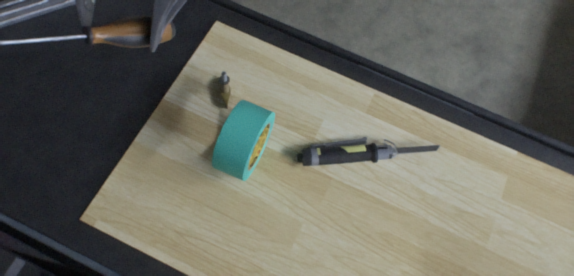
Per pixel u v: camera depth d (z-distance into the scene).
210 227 0.728
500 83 1.960
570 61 2.031
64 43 0.850
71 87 0.814
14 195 0.731
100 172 0.756
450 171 0.794
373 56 1.973
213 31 0.878
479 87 1.945
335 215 0.749
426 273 0.721
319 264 0.716
